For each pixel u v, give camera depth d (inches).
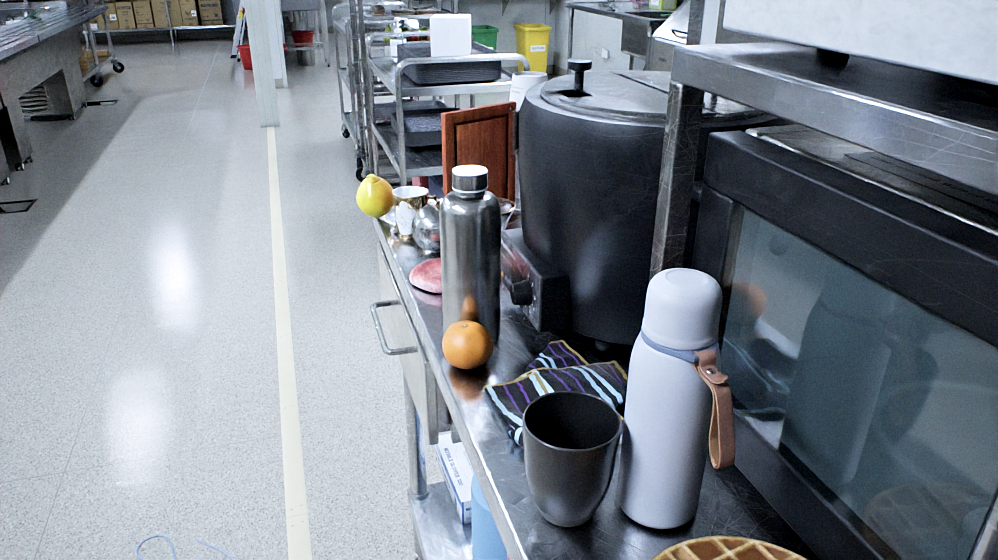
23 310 111.87
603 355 33.87
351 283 120.96
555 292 33.22
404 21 195.69
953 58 15.33
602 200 30.15
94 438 83.17
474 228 31.69
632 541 23.40
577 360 33.32
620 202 29.85
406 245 45.89
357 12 154.41
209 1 397.00
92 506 73.10
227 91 272.63
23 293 117.27
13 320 108.90
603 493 23.09
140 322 108.52
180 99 259.50
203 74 307.37
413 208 45.81
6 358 98.95
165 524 70.98
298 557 67.24
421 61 104.41
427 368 36.70
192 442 82.69
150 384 93.41
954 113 15.00
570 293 33.52
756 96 20.26
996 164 13.52
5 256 131.04
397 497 74.74
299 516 72.07
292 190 165.30
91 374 95.46
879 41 17.20
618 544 23.28
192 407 88.88
